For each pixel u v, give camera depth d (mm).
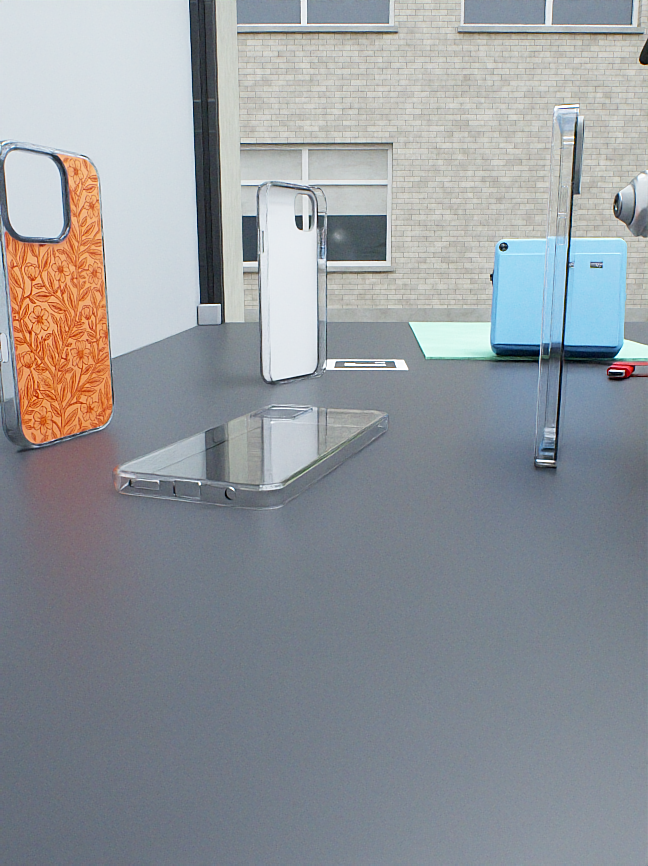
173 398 538
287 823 121
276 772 134
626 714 151
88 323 411
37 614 197
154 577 221
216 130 1268
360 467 345
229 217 2806
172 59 1093
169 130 1073
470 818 122
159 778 132
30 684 163
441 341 945
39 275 375
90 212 405
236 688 161
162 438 407
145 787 130
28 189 566
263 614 197
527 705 155
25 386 372
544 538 252
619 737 144
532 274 747
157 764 136
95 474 335
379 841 117
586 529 261
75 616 196
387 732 146
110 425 443
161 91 1021
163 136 1034
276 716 151
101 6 748
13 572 225
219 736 145
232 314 2890
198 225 1300
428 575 222
